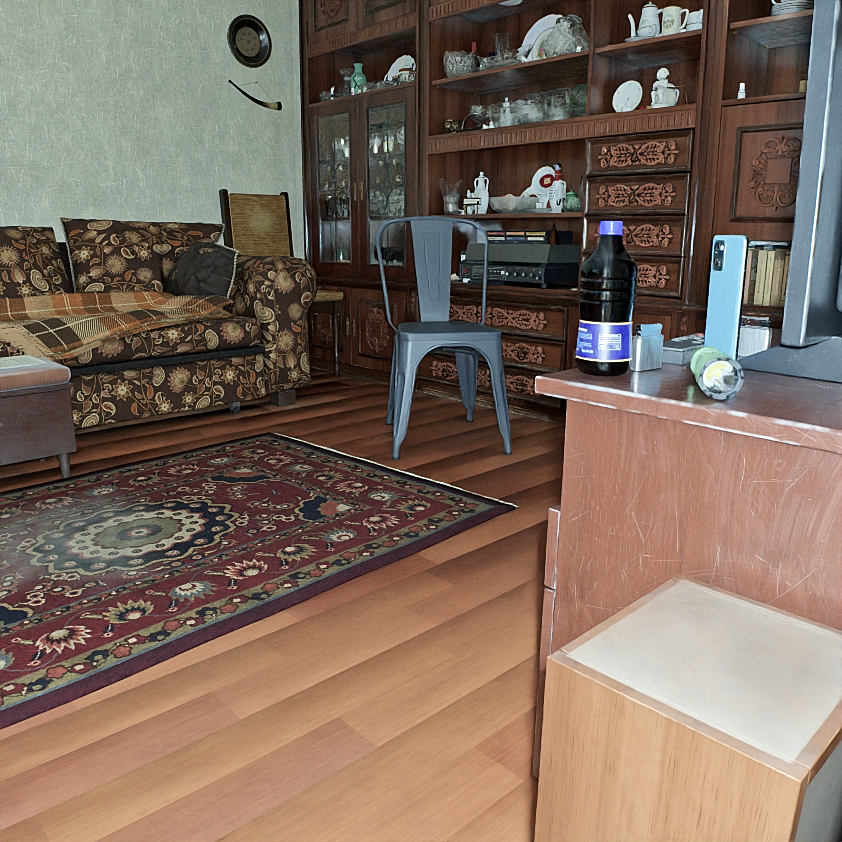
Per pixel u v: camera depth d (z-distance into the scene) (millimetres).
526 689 1262
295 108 4173
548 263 3058
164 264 3404
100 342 2614
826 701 486
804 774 417
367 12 3585
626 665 532
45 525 1934
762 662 534
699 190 2533
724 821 454
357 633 1441
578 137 2841
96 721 1158
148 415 2890
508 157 3548
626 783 508
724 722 466
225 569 1693
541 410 3134
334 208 4064
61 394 2263
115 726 1148
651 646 557
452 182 3596
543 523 2006
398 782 1039
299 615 1507
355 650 1381
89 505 2084
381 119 4163
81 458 2556
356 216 3919
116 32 3422
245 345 3117
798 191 686
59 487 2231
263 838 933
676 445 692
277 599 1556
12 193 3253
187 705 1206
